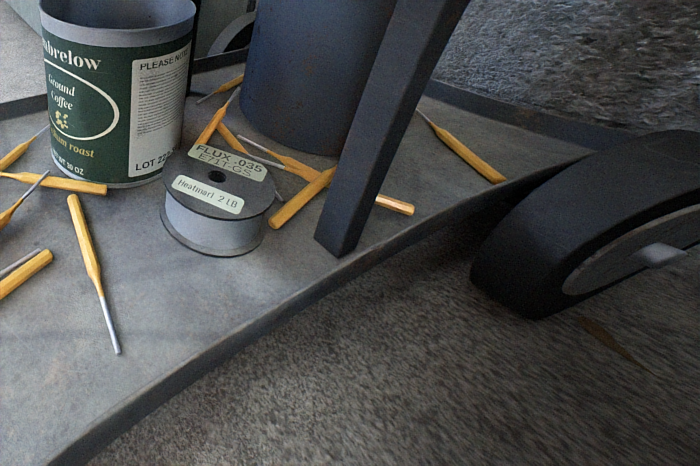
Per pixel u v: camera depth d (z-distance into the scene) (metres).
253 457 0.346
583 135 0.510
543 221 0.388
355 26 0.392
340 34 0.400
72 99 0.377
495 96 0.583
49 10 0.421
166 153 0.422
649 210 0.375
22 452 0.236
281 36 0.439
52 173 0.434
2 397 0.256
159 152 0.412
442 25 0.254
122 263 0.338
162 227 0.373
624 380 0.446
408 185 0.437
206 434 0.354
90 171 0.409
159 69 0.361
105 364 0.272
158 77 0.364
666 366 0.465
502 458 0.378
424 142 0.507
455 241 0.545
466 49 0.593
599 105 0.527
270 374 0.393
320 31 0.408
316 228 0.362
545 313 0.465
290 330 0.429
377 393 0.391
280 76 0.453
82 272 0.330
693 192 0.376
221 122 0.511
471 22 0.583
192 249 0.349
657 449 0.412
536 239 0.390
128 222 0.376
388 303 0.463
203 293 0.317
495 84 0.578
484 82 0.586
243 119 0.540
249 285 0.325
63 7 0.443
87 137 0.390
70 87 0.372
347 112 0.434
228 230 0.338
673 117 0.506
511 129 0.540
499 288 0.426
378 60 0.282
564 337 0.464
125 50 0.340
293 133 0.466
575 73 0.531
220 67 0.677
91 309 0.304
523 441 0.389
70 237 0.360
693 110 0.500
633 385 0.444
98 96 0.364
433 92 0.600
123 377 0.266
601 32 0.515
